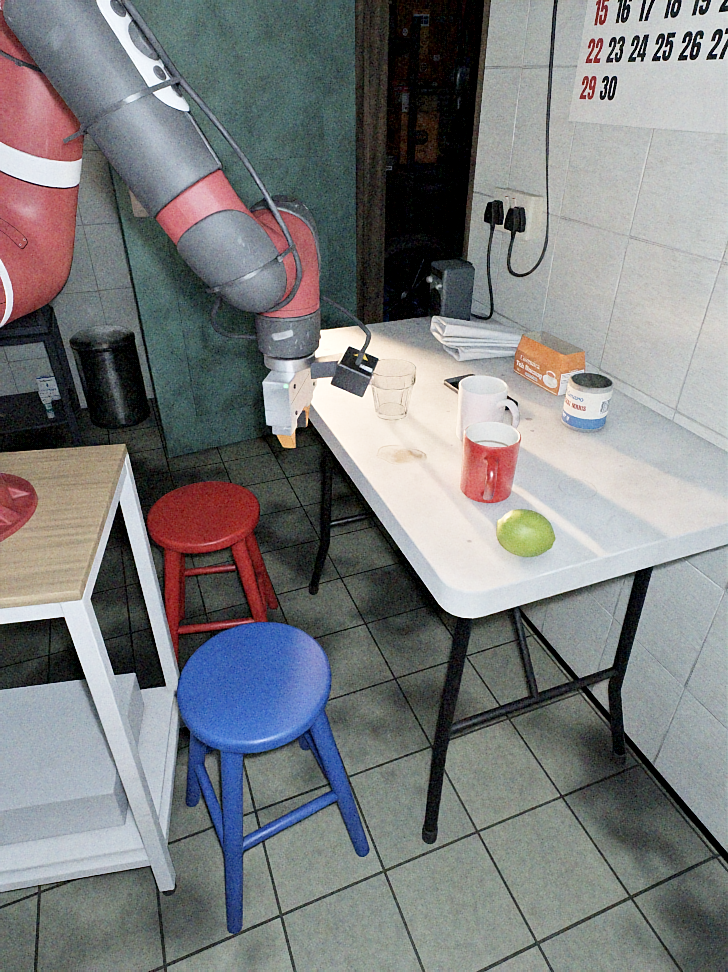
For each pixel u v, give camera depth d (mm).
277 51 1951
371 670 1590
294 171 2145
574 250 1277
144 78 542
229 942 1101
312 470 2393
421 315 2927
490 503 913
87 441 2585
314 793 1321
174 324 2208
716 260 990
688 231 1024
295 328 771
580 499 921
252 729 946
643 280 1129
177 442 2432
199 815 1284
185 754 1398
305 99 2051
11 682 1566
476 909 1142
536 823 1269
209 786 1165
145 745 1249
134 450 2523
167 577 1389
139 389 2672
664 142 1035
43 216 786
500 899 1155
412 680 1564
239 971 1066
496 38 1379
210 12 1828
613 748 1369
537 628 1703
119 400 2616
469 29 5643
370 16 2060
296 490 2278
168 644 1287
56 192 781
